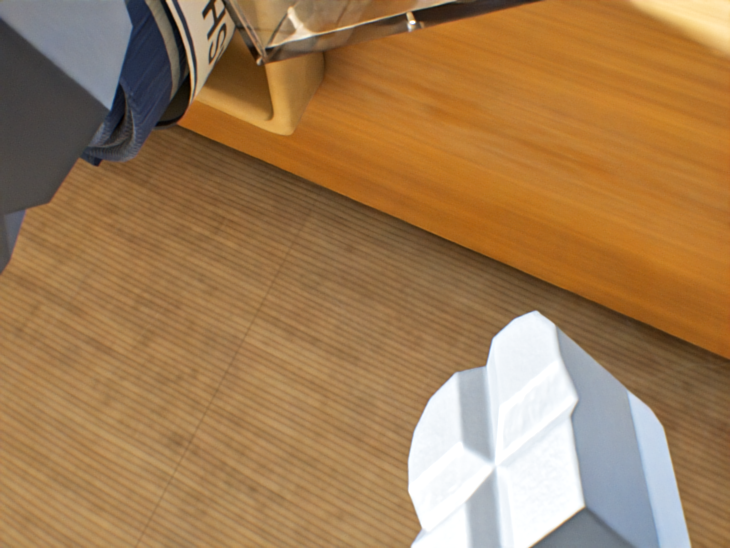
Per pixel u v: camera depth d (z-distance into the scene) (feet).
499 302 1.092
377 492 0.999
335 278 1.133
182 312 1.134
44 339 1.138
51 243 1.206
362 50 0.972
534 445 0.250
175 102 0.936
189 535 0.999
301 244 1.162
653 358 1.037
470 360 1.061
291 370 1.080
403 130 1.016
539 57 0.863
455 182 1.026
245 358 1.094
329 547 0.976
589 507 0.230
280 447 1.036
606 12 0.798
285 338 1.101
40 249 1.204
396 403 1.045
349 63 0.993
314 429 1.042
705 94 0.799
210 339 1.112
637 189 0.902
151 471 1.039
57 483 1.045
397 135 1.026
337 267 1.140
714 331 0.969
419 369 1.062
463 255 1.128
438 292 1.107
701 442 0.985
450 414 0.283
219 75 1.010
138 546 1.000
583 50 0.834
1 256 0.188
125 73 0.780
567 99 0.877
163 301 1.145
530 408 0.260
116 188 1.238
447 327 1.084
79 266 1.184
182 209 1.209
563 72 0.860
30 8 0.167
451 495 0.275
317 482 1.012
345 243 1.155
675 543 0.252
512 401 0.264
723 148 0.824
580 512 0.230
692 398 1.010
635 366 1.035
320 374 1.073
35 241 1.211
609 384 0.270
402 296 1.110
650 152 0.867
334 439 1.033
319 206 1.187
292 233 1.171
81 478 1.045
